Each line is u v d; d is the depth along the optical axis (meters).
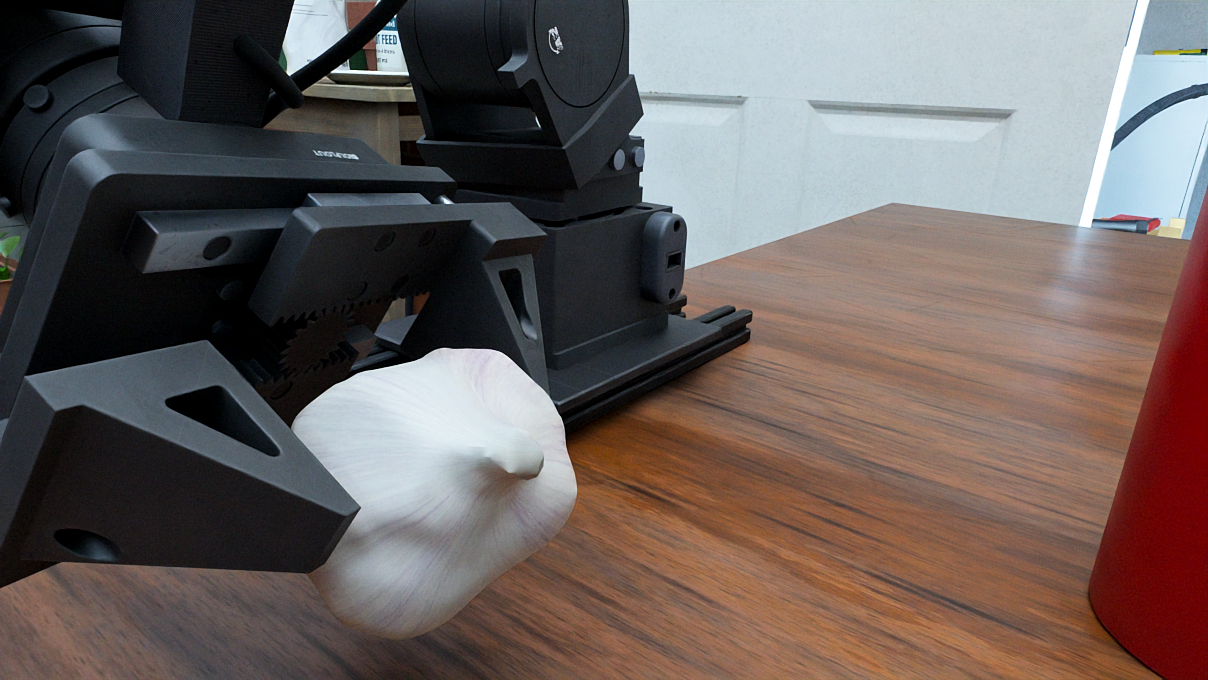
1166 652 0.215
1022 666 0.220
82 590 0.236
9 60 0.171
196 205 0.145
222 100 0.175
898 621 0.236
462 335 0.208
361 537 0.144
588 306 0.362
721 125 1.258
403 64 1.619
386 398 0.150
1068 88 1.028
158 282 0.151
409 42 0.323
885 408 0.389
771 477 0.317
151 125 0.152
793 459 0.333
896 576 0.257
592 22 0.317
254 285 0.175
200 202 0.145
